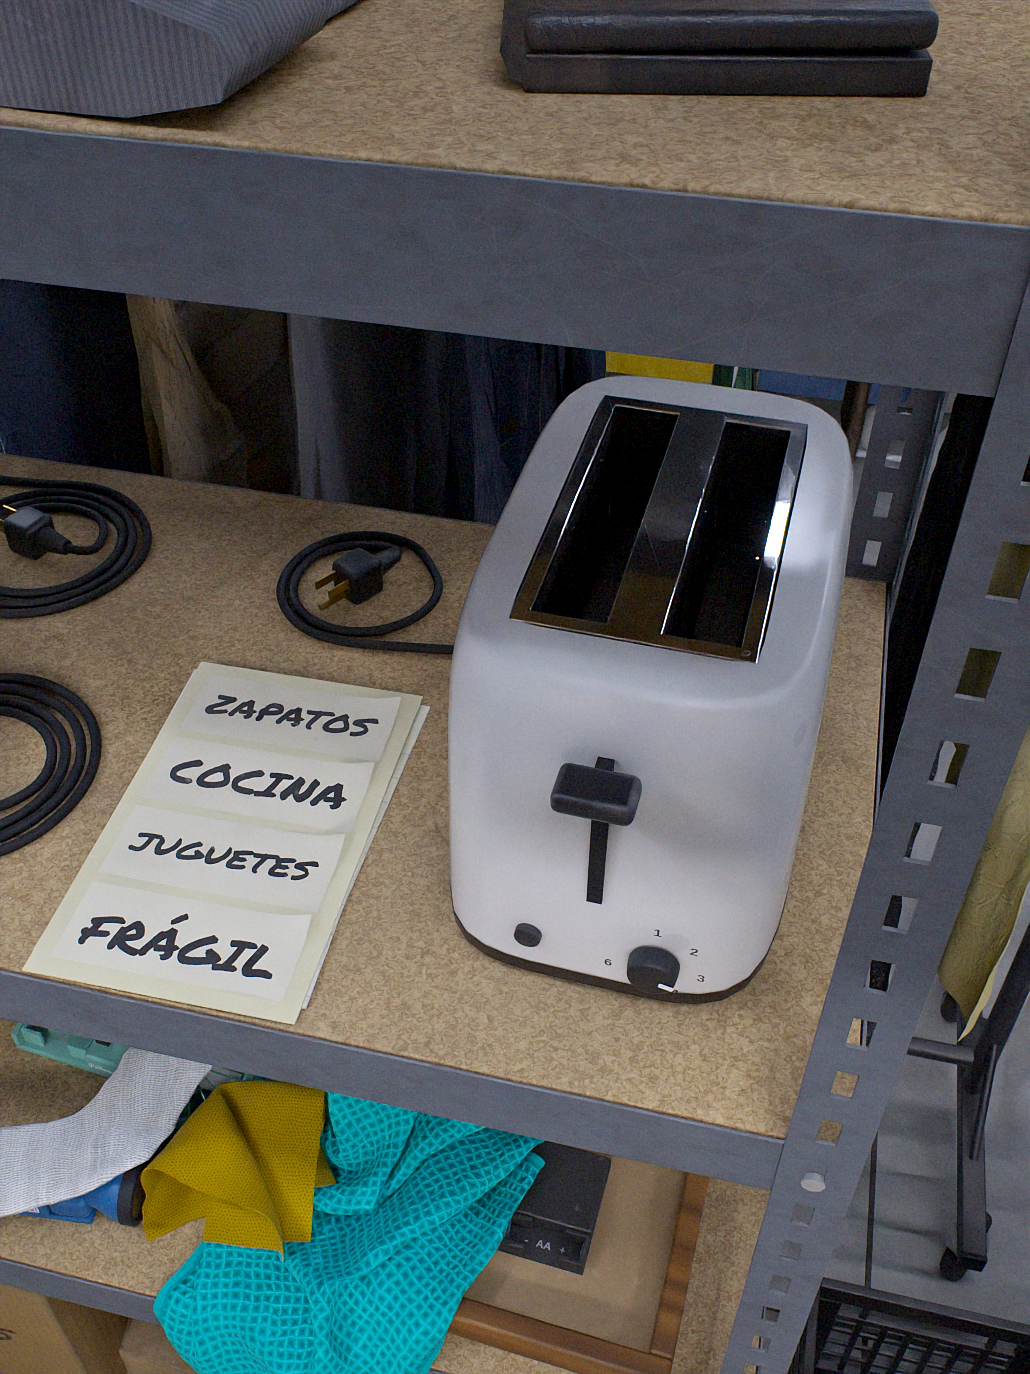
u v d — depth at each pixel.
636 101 0.364
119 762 0.764
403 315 0.362
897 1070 0.535
